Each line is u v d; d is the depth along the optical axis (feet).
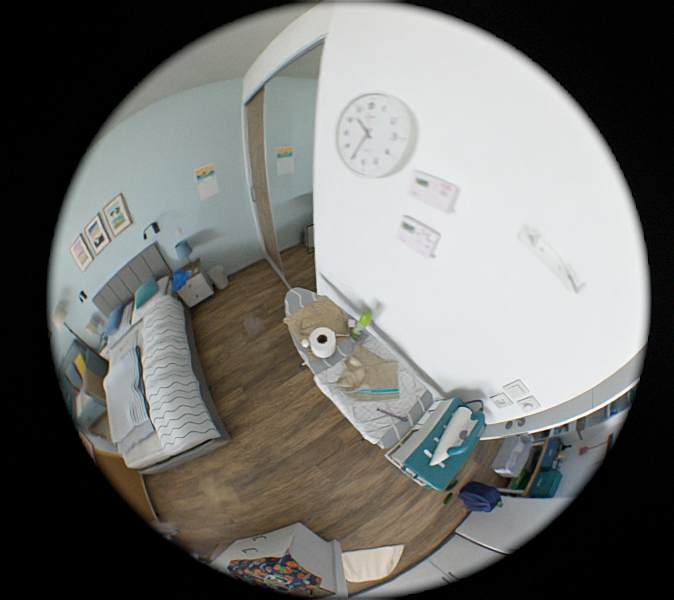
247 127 3.319
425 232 1.376
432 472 1.144
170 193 3.088
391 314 2.499
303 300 3.119
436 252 1.485
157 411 1.724
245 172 4.804
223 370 4.570
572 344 0.556
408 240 1.565
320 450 3.548
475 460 3.041
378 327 2.949
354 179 1.751
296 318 2.862
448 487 2.523
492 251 1.039
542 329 0.834
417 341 2.306
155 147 1.432
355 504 2.437
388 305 2.457
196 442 2.089
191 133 2.155
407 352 2.616
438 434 1.463
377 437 1.787
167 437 1.507
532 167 0.442
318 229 2.923
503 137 0.472
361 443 3.775
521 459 2.136
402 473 3.124
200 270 5.105
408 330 2.358
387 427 1.885
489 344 1.378
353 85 0.868
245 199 5.629
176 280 4.560
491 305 1.232
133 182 1.516
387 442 1.747
